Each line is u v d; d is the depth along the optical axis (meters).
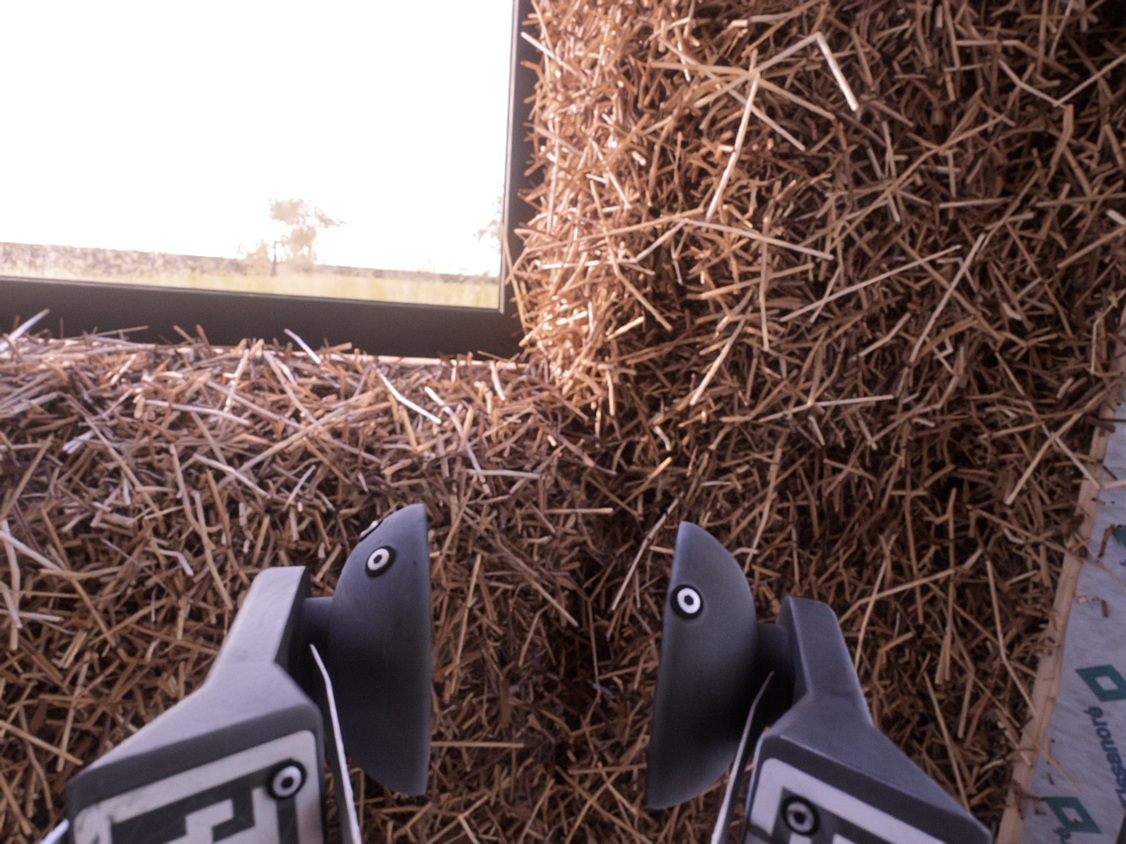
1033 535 0.514
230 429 0.486
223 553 0.437
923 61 0.471
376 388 0.548
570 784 0.591
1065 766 0.503
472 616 0.533
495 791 0.532
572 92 0.554
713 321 0.518
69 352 0.567
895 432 0.530
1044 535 0.510
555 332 0.558
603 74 0.509
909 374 0.502
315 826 0.059
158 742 0.053
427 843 0.521
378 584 0.078
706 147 0.462
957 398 0.548
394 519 0.088
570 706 0.602
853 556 0.589
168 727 0.055
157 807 0.052
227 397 0.552
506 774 0.567
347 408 0.523
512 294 0.655
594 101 0.523
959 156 0.493
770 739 0.060
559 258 0.591
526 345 0.669
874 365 0.505
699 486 0.542
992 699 0.564
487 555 0.472
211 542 0.432
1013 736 0.535
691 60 0.443
